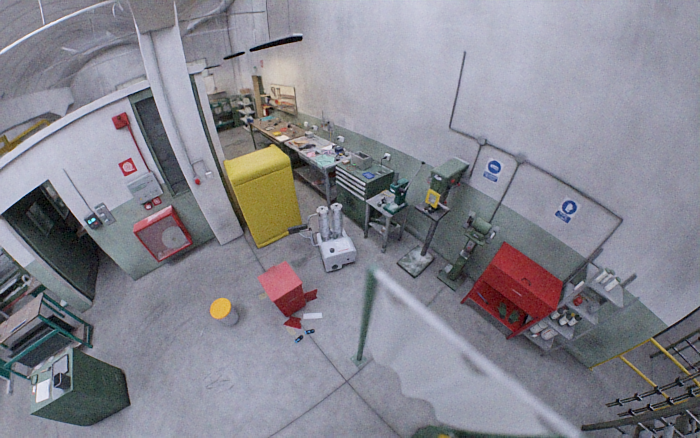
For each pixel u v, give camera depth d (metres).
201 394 1.608
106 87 3.836
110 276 2.470
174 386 1.591
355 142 3.528
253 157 2.706
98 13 1.232
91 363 1.081
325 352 2.137
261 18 3.763
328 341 2.234
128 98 1.479
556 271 1.803
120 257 2.191
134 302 2.241
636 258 1.044
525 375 1.789
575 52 0.904
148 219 2.283
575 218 1.479
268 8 3.382
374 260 3.111
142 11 0.843
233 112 7.320
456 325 2.361
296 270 2.940
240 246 3.213
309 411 1.659
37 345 0.838
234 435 1.370
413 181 2.968
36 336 0.865
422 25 1.723
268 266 2.964
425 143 2.520
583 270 1.529
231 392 1.695
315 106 3.898
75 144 1.217
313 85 3.624
